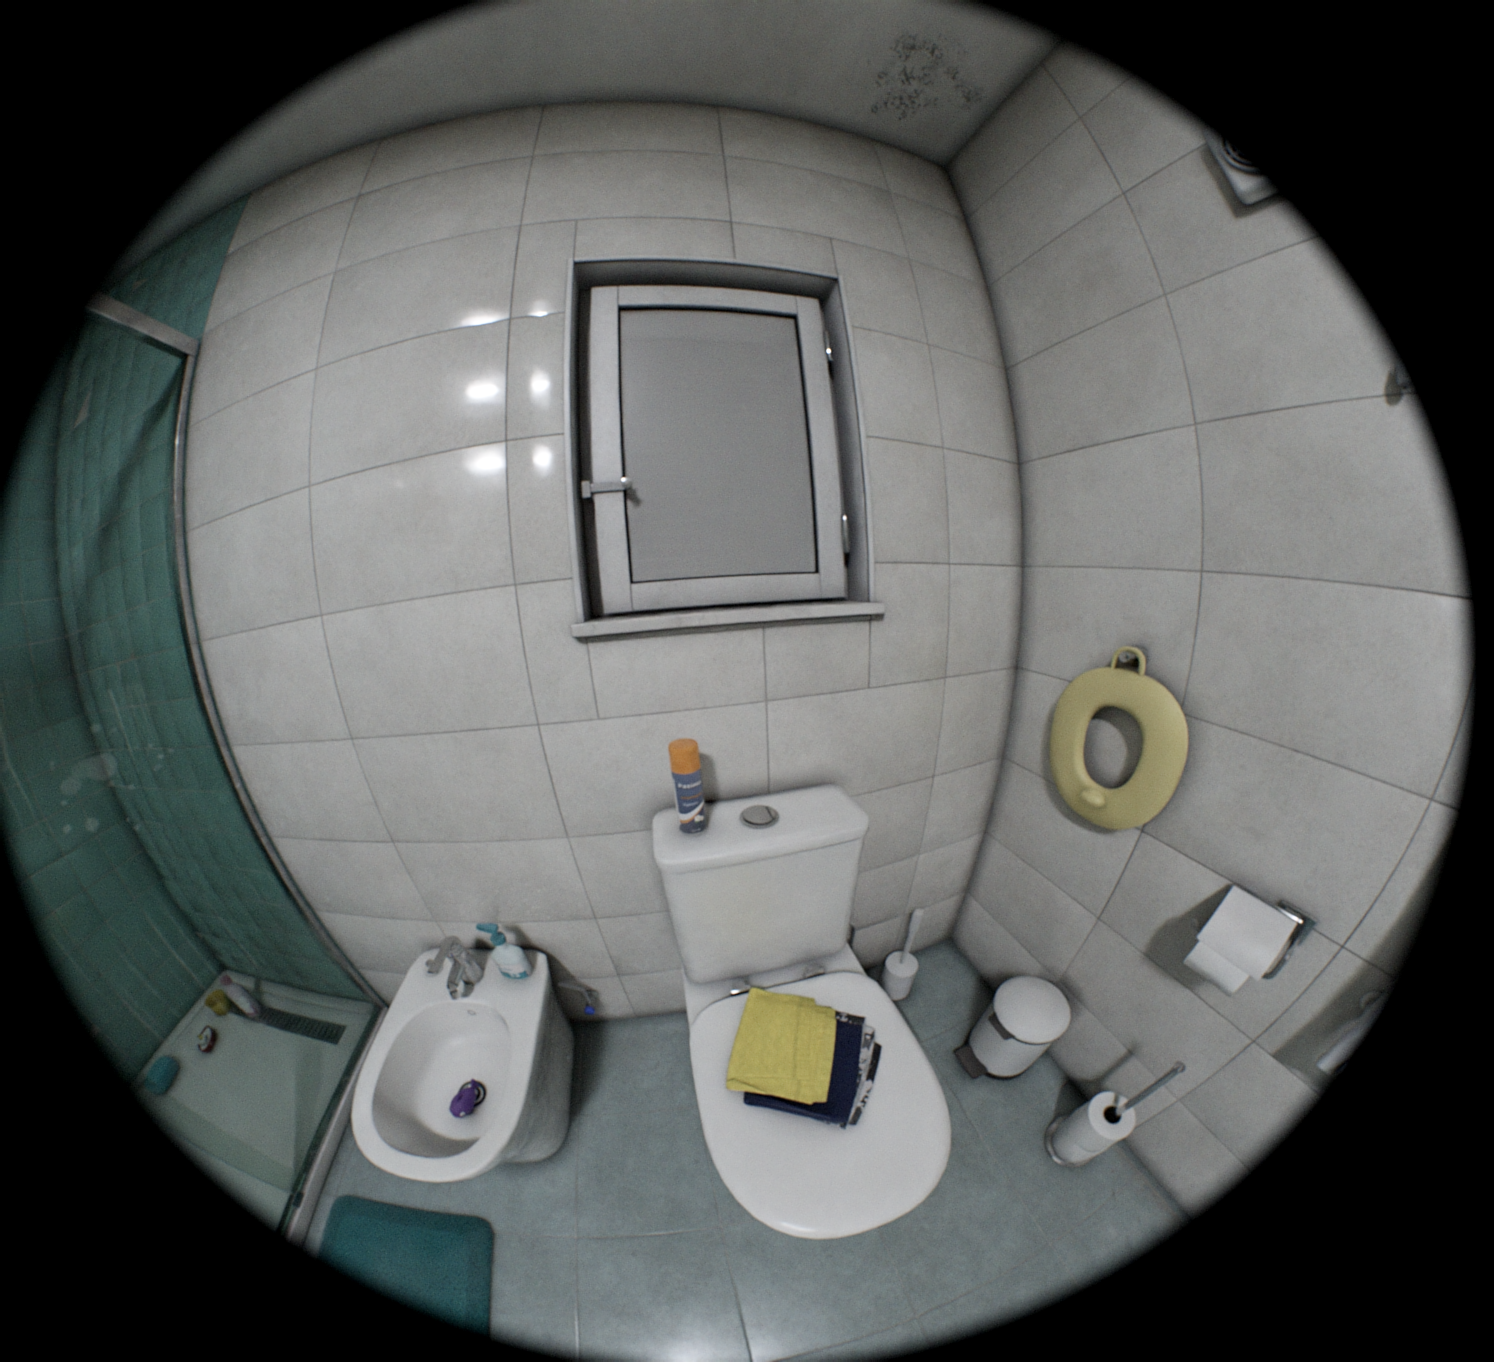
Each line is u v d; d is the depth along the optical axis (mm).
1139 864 470
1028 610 745
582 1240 251
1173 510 389
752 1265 220
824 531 689
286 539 453
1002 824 848
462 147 293
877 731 753
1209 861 340
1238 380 217
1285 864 217
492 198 363
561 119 313
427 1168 213
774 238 487
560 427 523
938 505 670
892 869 864
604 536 621
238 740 493
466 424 489
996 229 462
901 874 877
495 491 527
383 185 282
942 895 944
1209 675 370
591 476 624
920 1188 206
